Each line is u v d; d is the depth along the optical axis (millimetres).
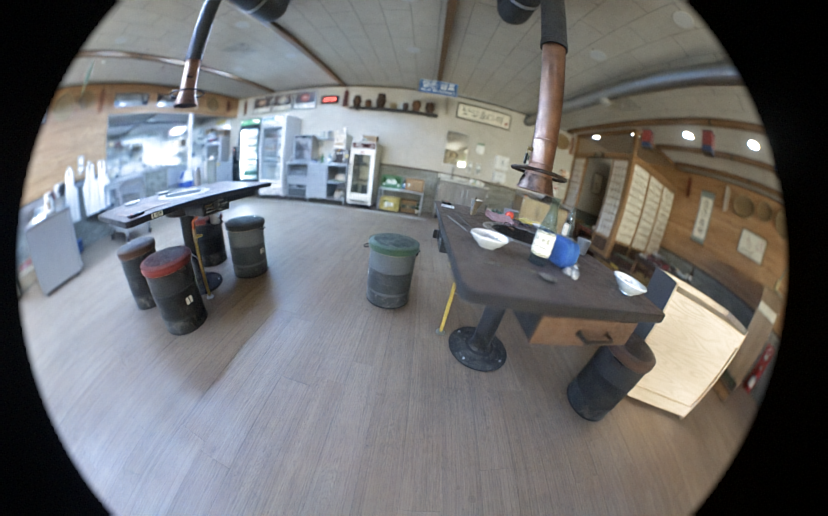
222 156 4298
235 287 1352
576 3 518
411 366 1044
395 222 3585
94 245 1116
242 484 360
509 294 393
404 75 3087
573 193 3866
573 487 401
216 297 1198
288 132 3754
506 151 4028
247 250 1405
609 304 401
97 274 796
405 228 3338
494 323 1068
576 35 893
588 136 3202
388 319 1367
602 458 474
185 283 817
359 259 2109
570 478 445
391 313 1427
